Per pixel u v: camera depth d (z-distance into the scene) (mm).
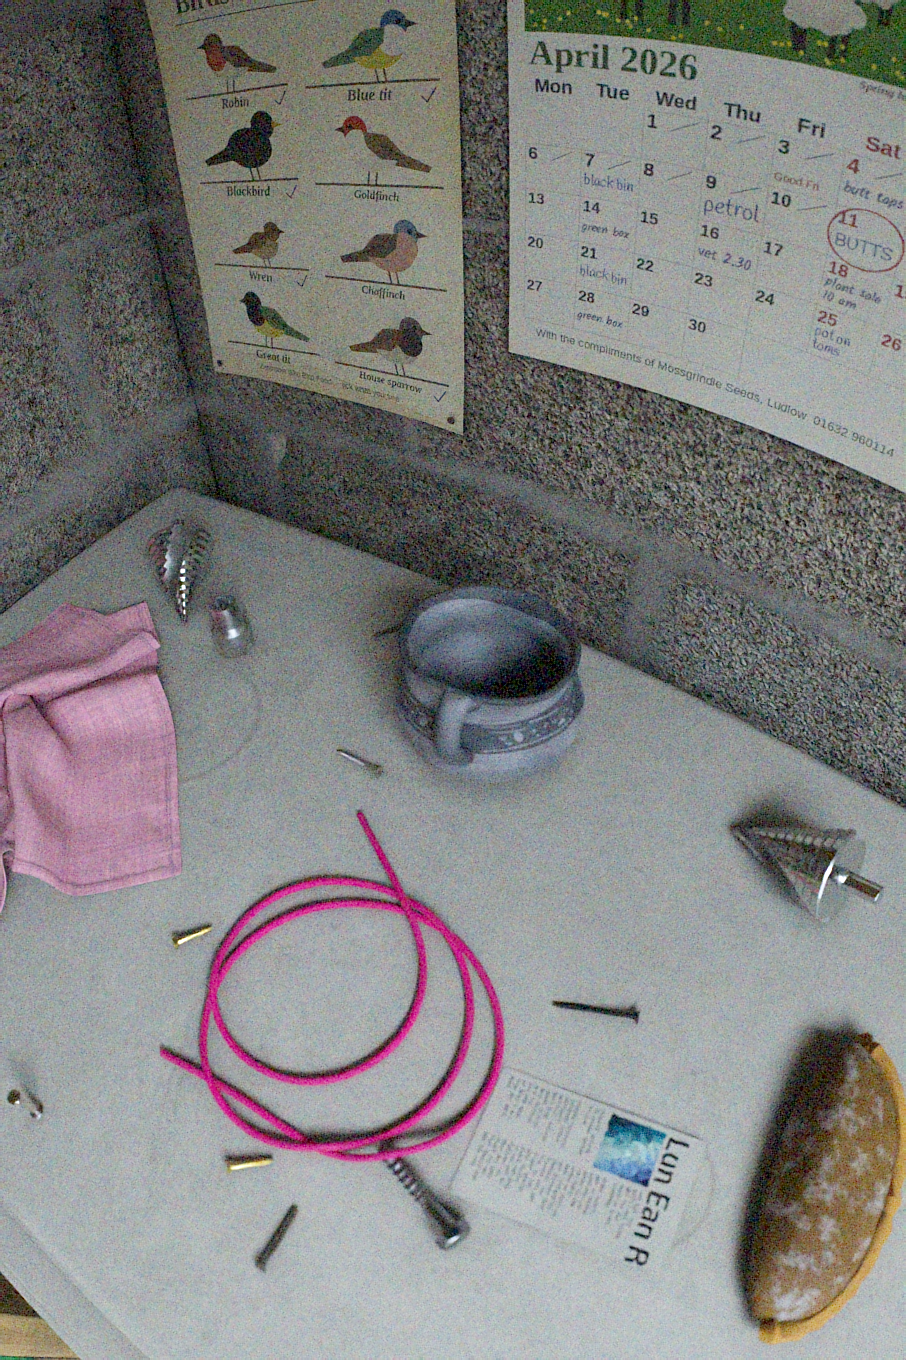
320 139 431
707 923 465
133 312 629
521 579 693
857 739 583
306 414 683
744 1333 344
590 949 461
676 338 428
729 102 285
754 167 311
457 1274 371
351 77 377
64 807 527
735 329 400
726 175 324
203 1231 386
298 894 490
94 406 661
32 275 523
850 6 203
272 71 394
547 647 522
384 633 605
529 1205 386
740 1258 365
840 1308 332
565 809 513
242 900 490
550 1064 427
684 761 529
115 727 570
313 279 546
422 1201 382
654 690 564
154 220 572
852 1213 342
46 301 552
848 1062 386
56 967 471
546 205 399
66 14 362
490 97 353
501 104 354
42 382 601
